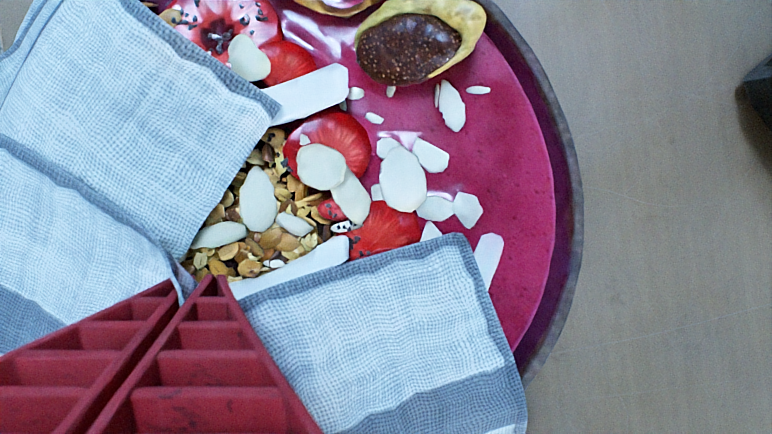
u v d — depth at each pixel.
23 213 0.154
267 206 0.164
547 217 0.173
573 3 0.217
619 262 0.225
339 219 0.164
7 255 0.157
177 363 0.094
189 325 0.105
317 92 0.160
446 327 0.164
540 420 0.231
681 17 0.217
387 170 0.167
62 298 0.150
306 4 0.161
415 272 0.164
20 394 0.083
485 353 0.165
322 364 0.145
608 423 0.231
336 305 0.152
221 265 0.162
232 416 0.085
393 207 0.167
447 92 0.168
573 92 0.220
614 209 0.224
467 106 0.170
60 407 0.084
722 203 0.223
